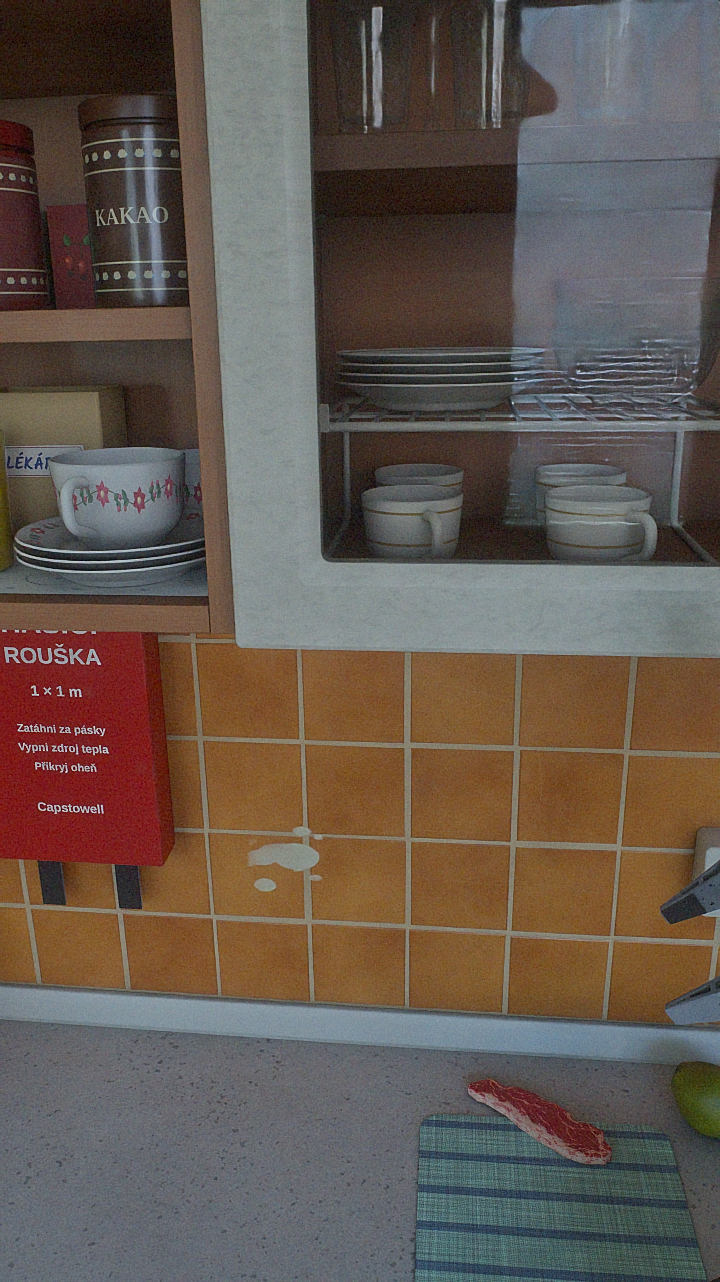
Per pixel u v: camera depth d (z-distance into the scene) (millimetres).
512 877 945
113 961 1031
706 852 872
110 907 1010
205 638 902
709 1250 772
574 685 875
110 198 601
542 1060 976
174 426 831
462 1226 796
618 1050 973
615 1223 796
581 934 955
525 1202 817
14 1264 771
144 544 642
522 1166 852
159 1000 1031
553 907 949
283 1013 1015
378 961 992
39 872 975
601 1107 916
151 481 618
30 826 934
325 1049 996
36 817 930
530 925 958
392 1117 910
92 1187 840
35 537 658
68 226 713
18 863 1006
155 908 1003
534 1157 861
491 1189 830
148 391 824
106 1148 880
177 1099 935
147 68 680
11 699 893
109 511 616
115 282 618
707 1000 467
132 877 964
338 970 1002
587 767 898
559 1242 780
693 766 886
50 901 985
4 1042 1013
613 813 910
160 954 1021
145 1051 998
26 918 1027
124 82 718
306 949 998
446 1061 977
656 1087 938
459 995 994
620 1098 926
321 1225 801
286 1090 944
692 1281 745
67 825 929
